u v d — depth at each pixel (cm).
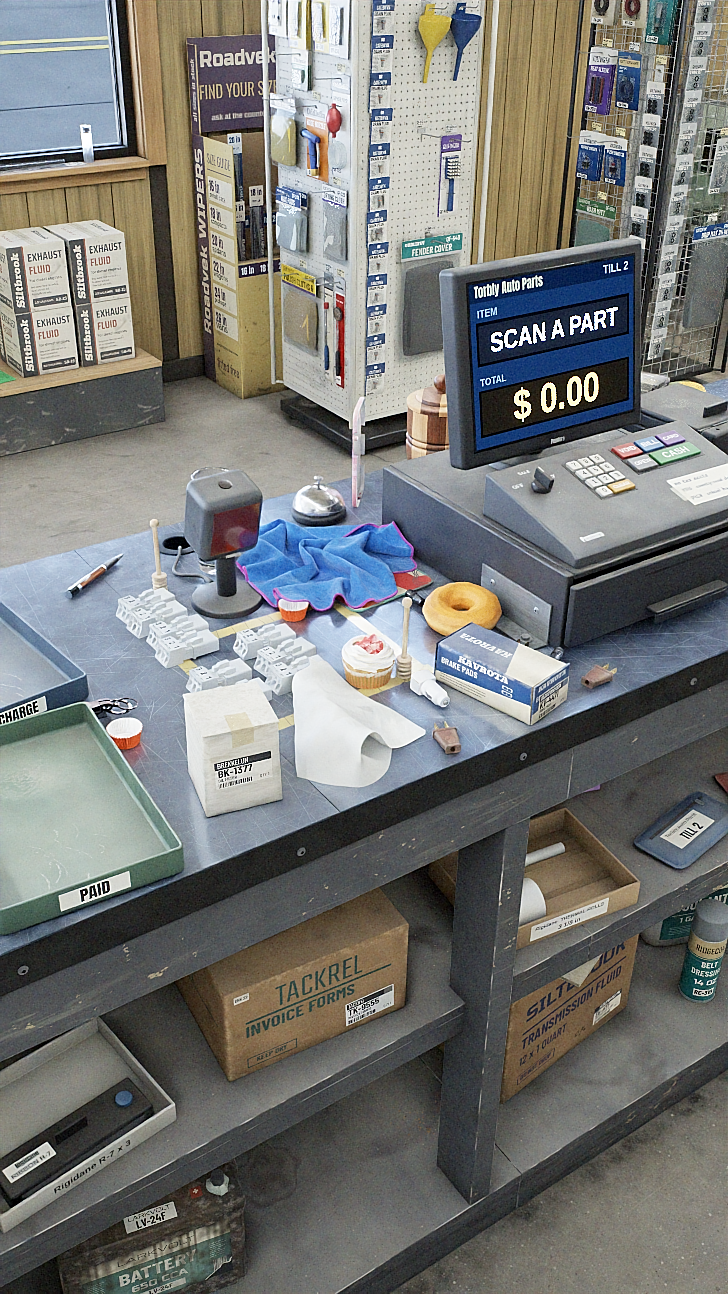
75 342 465.7
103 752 138.2
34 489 436.0
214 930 128.4
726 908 219.2
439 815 141.4
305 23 403.5
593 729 150.2
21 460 457.7
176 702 147.7
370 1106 206.2
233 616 164.6
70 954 117.4
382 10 387.2
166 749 139.6
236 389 516.8
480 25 402.6
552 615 157.4
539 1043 206.3
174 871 121.4
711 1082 222.9
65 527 410.7
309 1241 185.5
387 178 415.7
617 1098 208.3
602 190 623.5
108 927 118.6
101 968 121.5
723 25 619.9
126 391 477.1
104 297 463.8
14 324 452.1
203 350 535.1
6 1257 140.8
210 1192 171.0
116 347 475.9
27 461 457.0
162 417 491.2
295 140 429.7
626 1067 213.8
